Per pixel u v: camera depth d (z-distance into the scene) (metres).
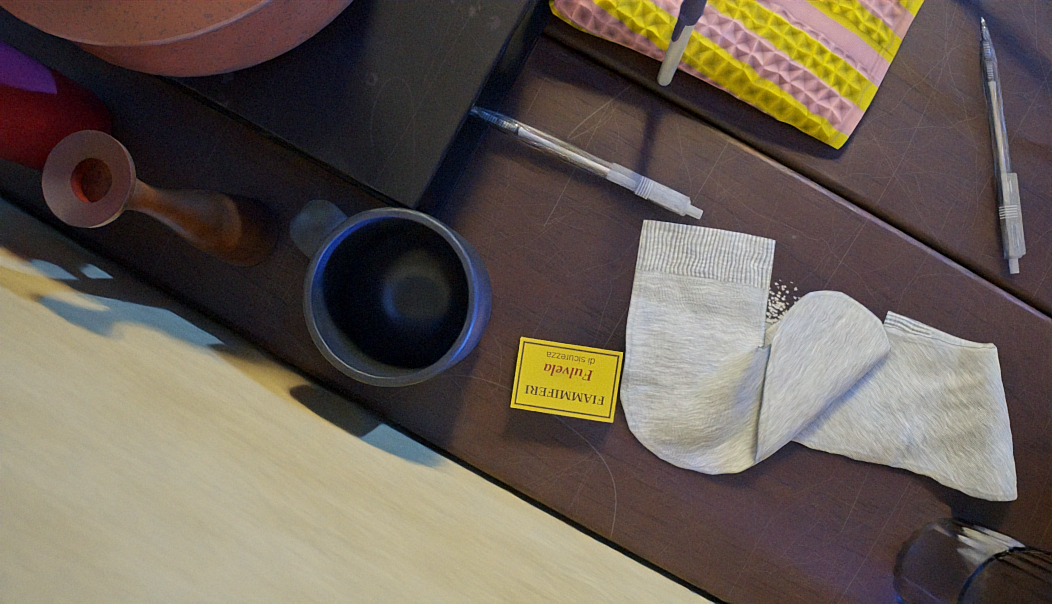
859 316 0.520
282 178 0.530
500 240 0.528
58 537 0.192
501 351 0.525
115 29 0.350
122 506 0.227
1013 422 0.523
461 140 0.527
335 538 0.294
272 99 0.456
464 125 0.527
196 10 0.349
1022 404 0.523
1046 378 0.524
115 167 0.345
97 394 0.299
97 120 0.512
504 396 0.524
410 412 0.524
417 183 0.454
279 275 0.527
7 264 0.394
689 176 0.529
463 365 0.525
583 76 0.532
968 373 0.511
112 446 0.262
